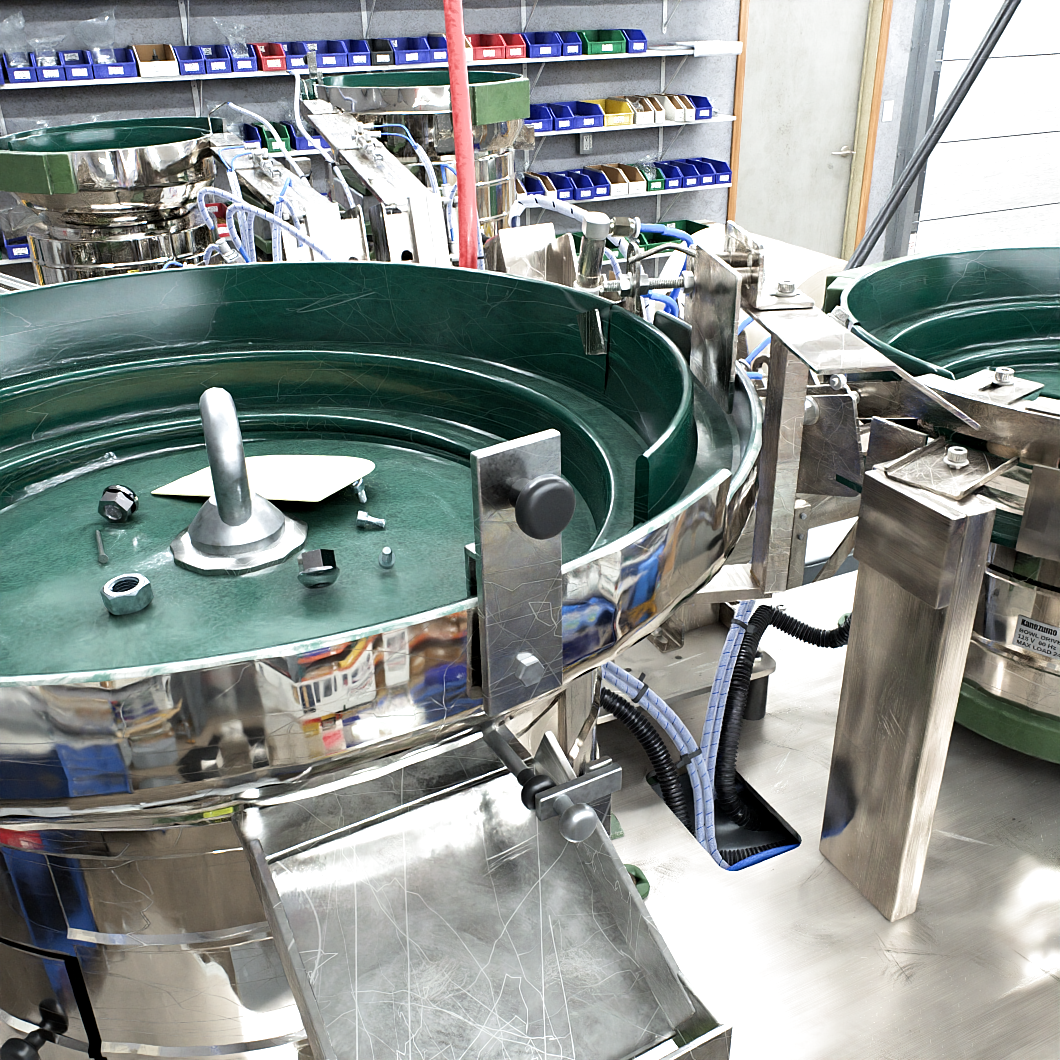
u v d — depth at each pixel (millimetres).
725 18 5635
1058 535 734
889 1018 796
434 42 4947
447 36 907
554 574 379
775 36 5911
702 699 1158
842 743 882
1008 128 6700
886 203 1289
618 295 784
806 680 1185
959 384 806
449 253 1810
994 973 830
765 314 600
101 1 4409
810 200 6468
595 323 739
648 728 1019
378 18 4897
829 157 6398
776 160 6247
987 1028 786
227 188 4920
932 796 822
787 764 1058
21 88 4415
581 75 5425
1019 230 7105
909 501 728
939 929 869
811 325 578
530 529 340
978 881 915
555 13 5237
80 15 4398
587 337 754
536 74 5323
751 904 897
